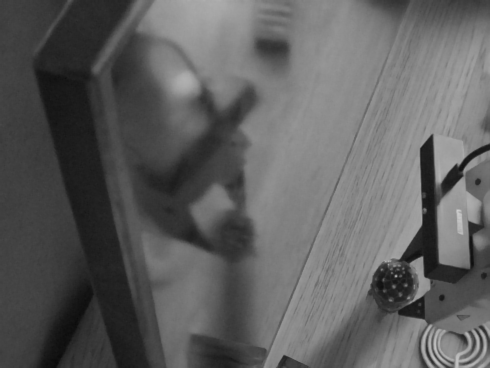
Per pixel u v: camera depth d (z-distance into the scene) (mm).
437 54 1151
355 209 1028
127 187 380
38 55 323
